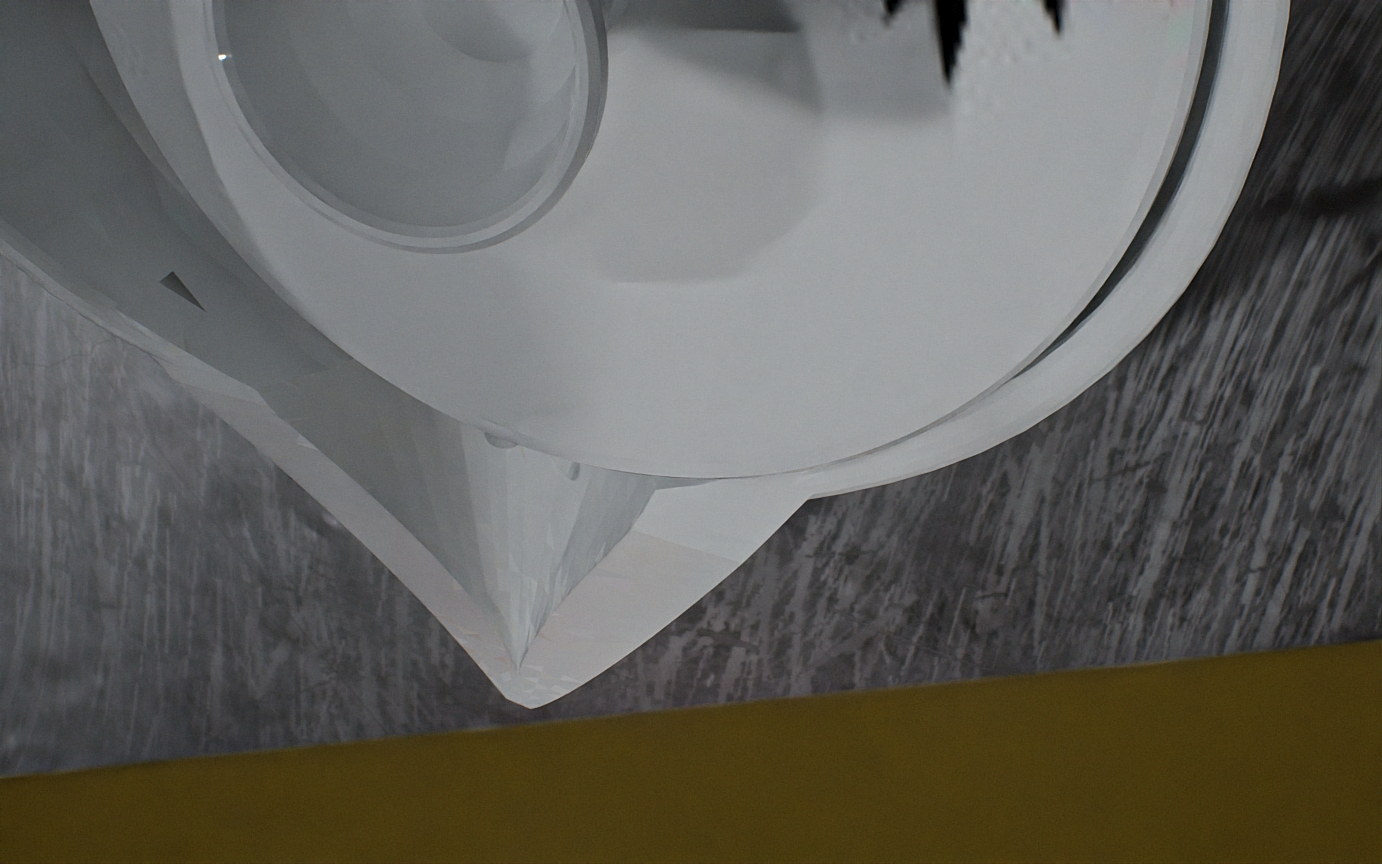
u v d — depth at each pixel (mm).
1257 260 242
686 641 285
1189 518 256
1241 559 256
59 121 206
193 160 207
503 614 234
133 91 207
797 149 183
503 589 232
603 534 217
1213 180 179
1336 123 233
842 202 184
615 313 195
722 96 182
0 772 337
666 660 288
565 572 225
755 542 208
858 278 187
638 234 190
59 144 206
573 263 194
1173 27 173
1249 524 254
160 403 299
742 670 284
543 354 201
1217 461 252
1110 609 264
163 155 212
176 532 307
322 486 222
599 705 294
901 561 271
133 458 304
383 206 173
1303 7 230
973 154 180
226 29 170
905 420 194
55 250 204
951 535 267
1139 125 177
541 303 198
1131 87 175
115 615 316
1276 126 235
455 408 209
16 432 310
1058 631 267
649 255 191
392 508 222
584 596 223
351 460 218
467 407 208
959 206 182
